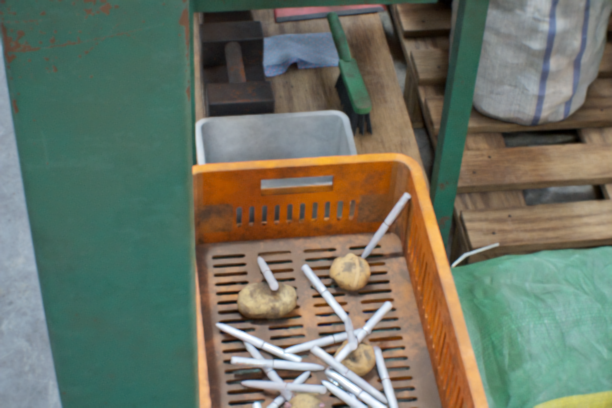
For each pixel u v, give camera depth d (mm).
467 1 1765
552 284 1948
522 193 2520
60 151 552
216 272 1888
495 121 2456
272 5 1814
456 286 2026
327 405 1720
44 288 617
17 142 549
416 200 1813
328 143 2240
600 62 2610
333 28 2426
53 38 508
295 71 2453
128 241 599
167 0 502
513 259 1983
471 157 2378
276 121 2191
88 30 507
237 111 2192
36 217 580
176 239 603
